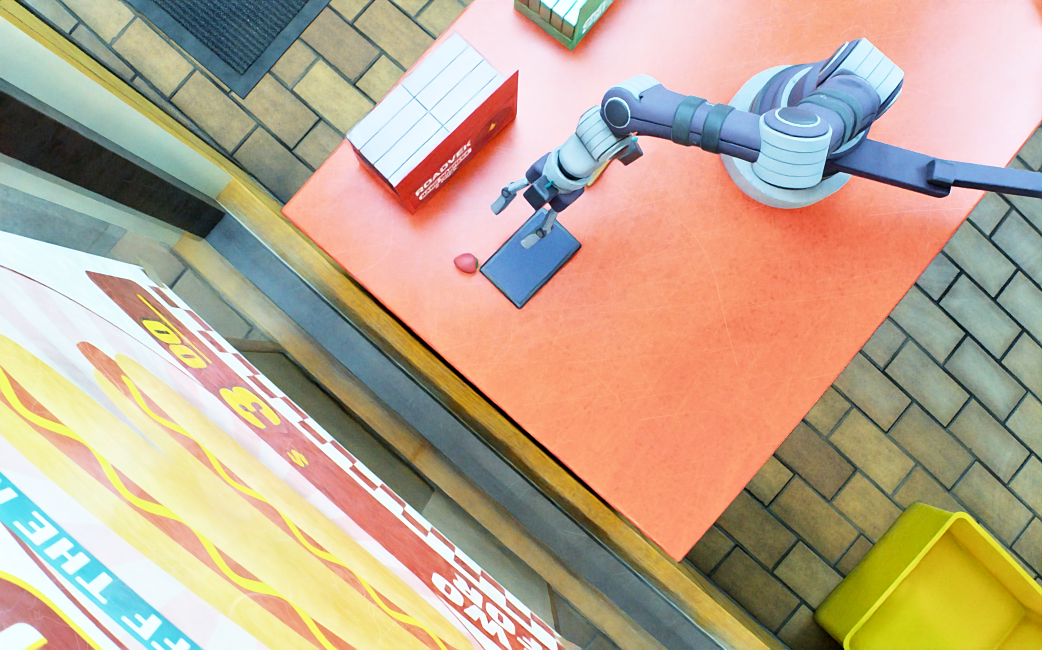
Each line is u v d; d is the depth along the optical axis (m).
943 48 1.148
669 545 1.116
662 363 1.124
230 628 0.315
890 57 1.146
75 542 0.281
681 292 1.128
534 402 1.119
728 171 1.127
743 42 1.143
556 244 1.115
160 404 0.466
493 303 1.123
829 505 2.042
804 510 2.040
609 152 0.836
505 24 1.138
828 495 2.042
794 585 2.033
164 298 0.683
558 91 1.135
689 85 1.139
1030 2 1.154
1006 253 2.074
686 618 1.380
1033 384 2.062
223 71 2.049
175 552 0.333
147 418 0.433
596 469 1.118
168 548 0.332
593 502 1.413
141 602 0.283
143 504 0.347
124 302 0.581
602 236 1.129
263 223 1.420
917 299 2.065
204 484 0.418
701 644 1.364
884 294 1.134
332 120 2.054
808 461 2.045
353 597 0.442
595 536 1.412
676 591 1.410
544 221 0.971
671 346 1.126
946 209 1.140
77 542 0.282
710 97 1.139
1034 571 2.045
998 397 2.059
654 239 1.130
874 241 1.136
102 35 2.051
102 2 2.054
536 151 1.132
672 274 1.129
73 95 0.898
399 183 0.945
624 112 0.790
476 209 1.127
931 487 2.048
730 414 1.124
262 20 2.052
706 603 1.411
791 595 2.032
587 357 1.123
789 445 2.045
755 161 0.759
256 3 2.053
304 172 2.048
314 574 0.429
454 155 1.039
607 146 0.831
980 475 2.051
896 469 2.048
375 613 0.446
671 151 1.135
